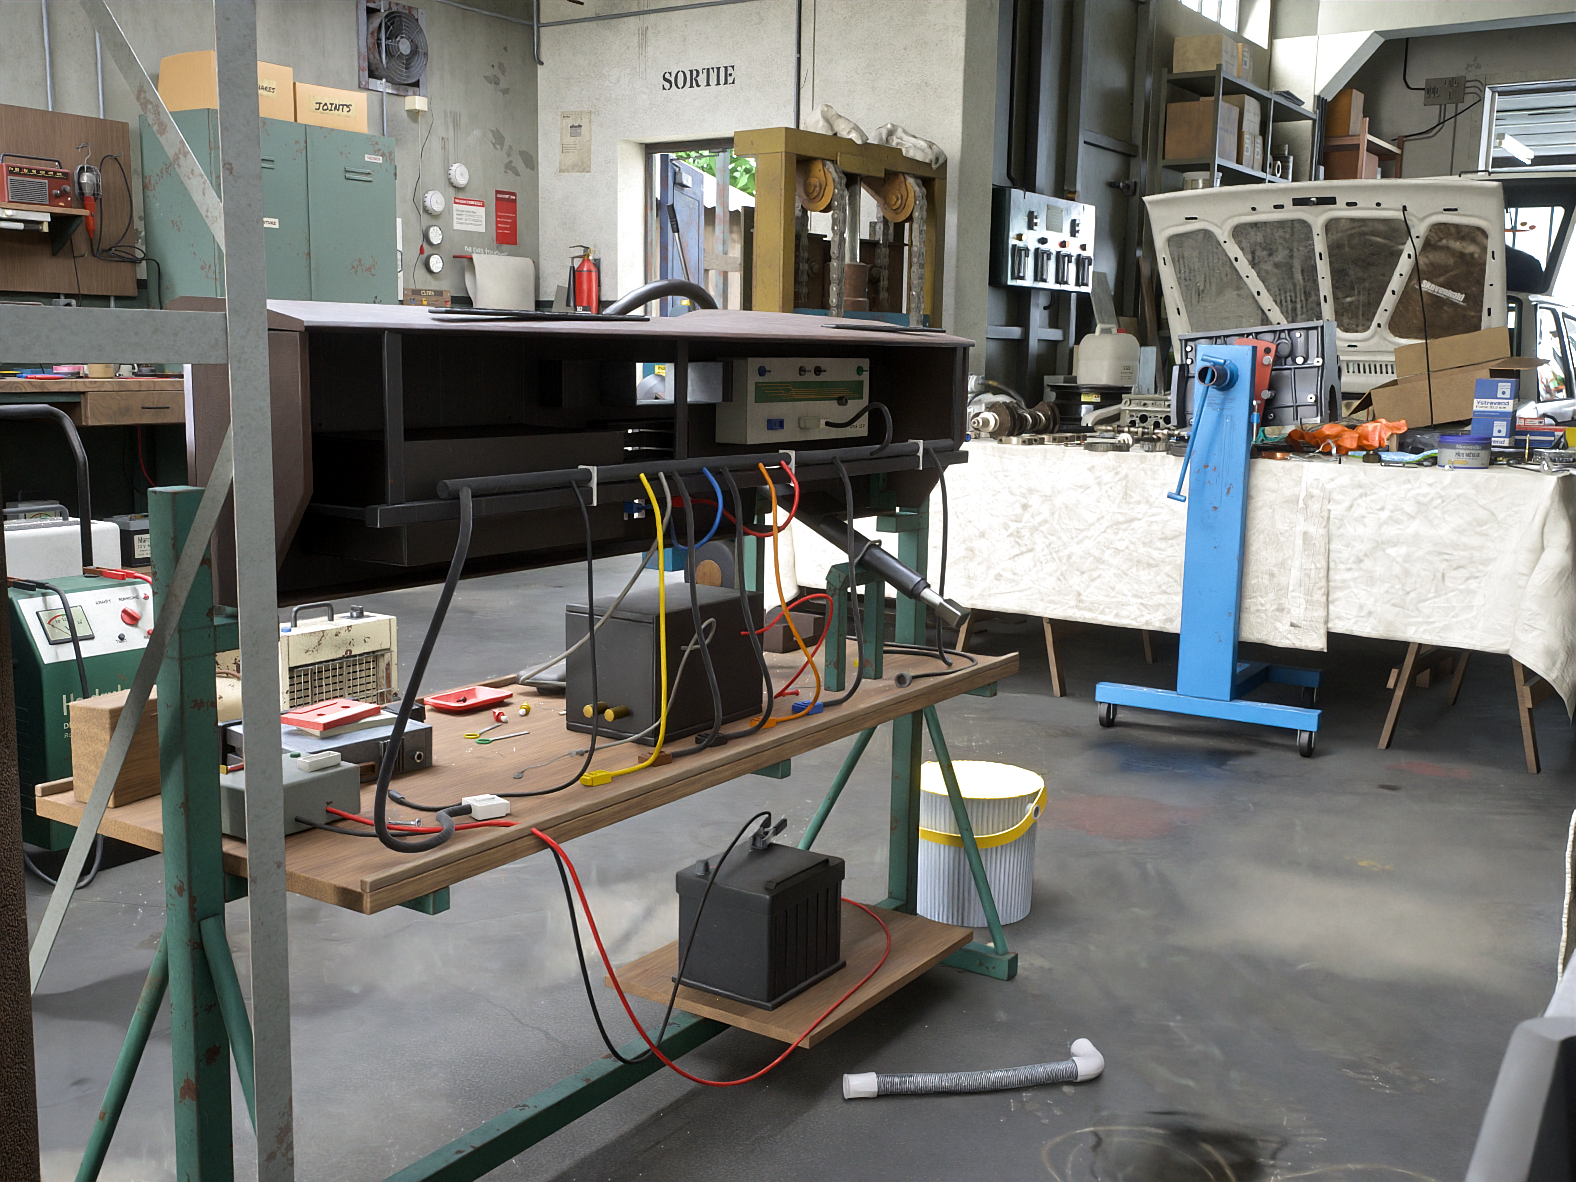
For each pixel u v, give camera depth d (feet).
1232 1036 8.125
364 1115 7.132
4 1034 4.249
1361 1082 7.646
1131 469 14.607
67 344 3.757
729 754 6.246
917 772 9.013
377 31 23.064
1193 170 29.483
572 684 6.688
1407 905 10.121
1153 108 28.530
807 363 7.651
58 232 19.004
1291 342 14.111
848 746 13.856
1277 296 21.466
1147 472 14.513
